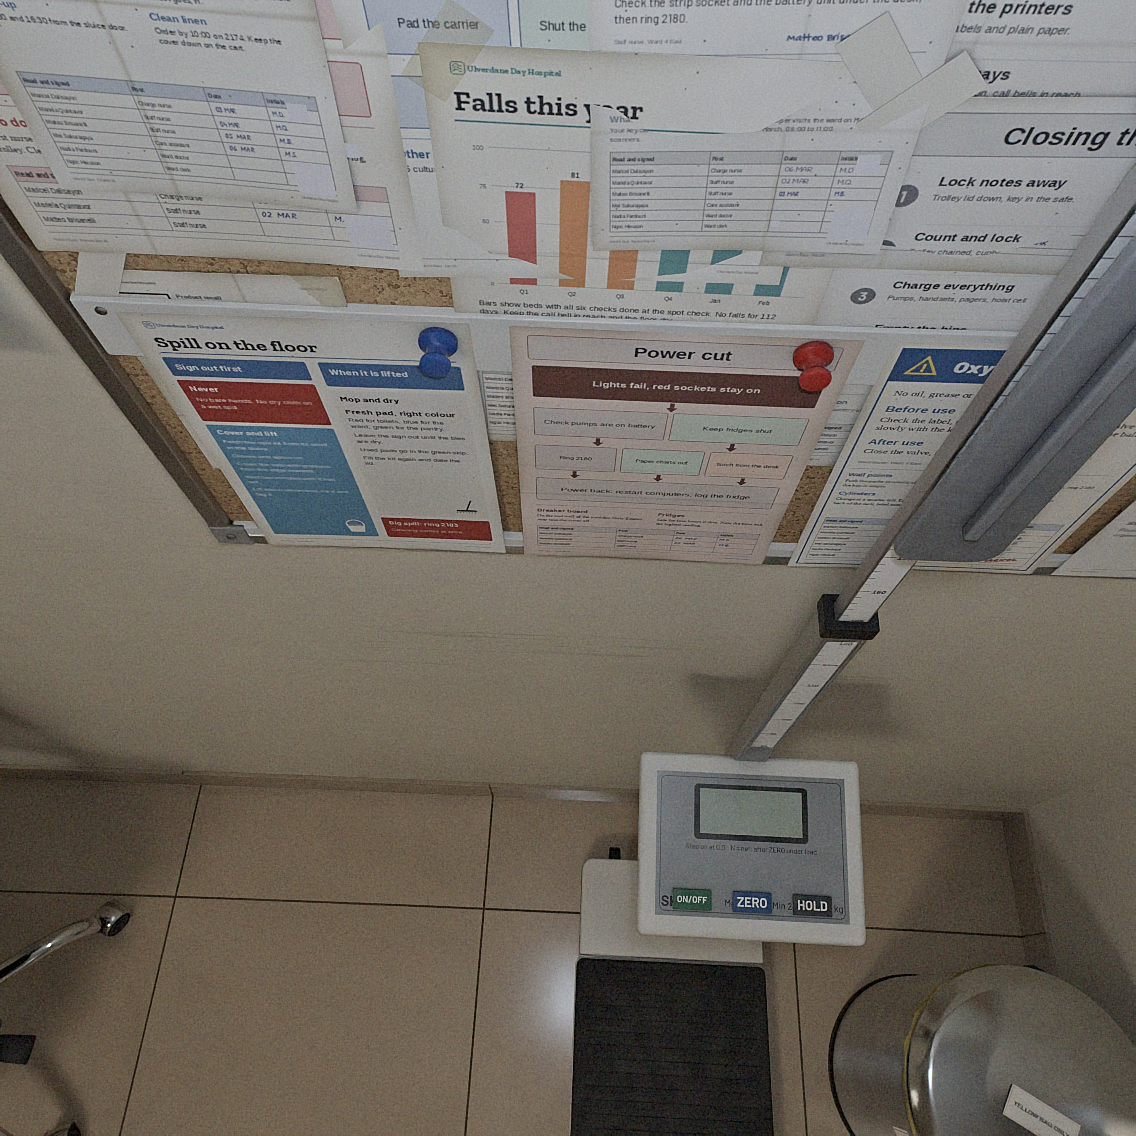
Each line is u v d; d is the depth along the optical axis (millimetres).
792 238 469
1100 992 1511
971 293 503
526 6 371
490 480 695
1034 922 1710
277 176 449
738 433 625
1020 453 387
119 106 421
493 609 984
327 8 376
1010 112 403
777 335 535
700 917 941
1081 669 1070
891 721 1293
